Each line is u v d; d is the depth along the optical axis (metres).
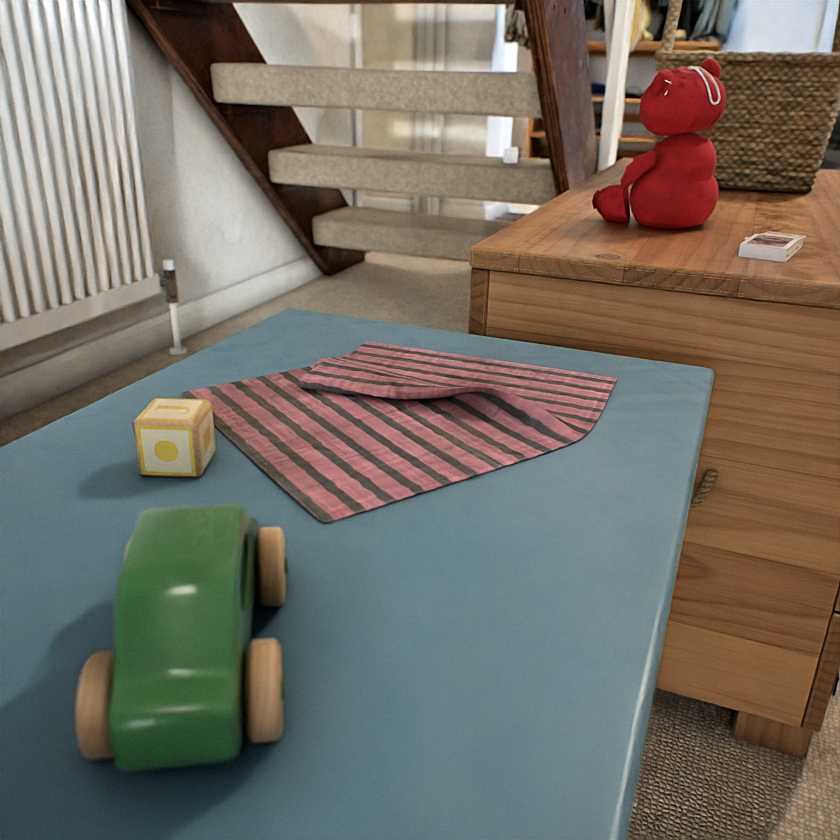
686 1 4.313
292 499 0.422
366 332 0.684
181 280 1.940
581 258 0.695
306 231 2.358
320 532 0.393
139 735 0.239
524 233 0.788
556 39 1.451
